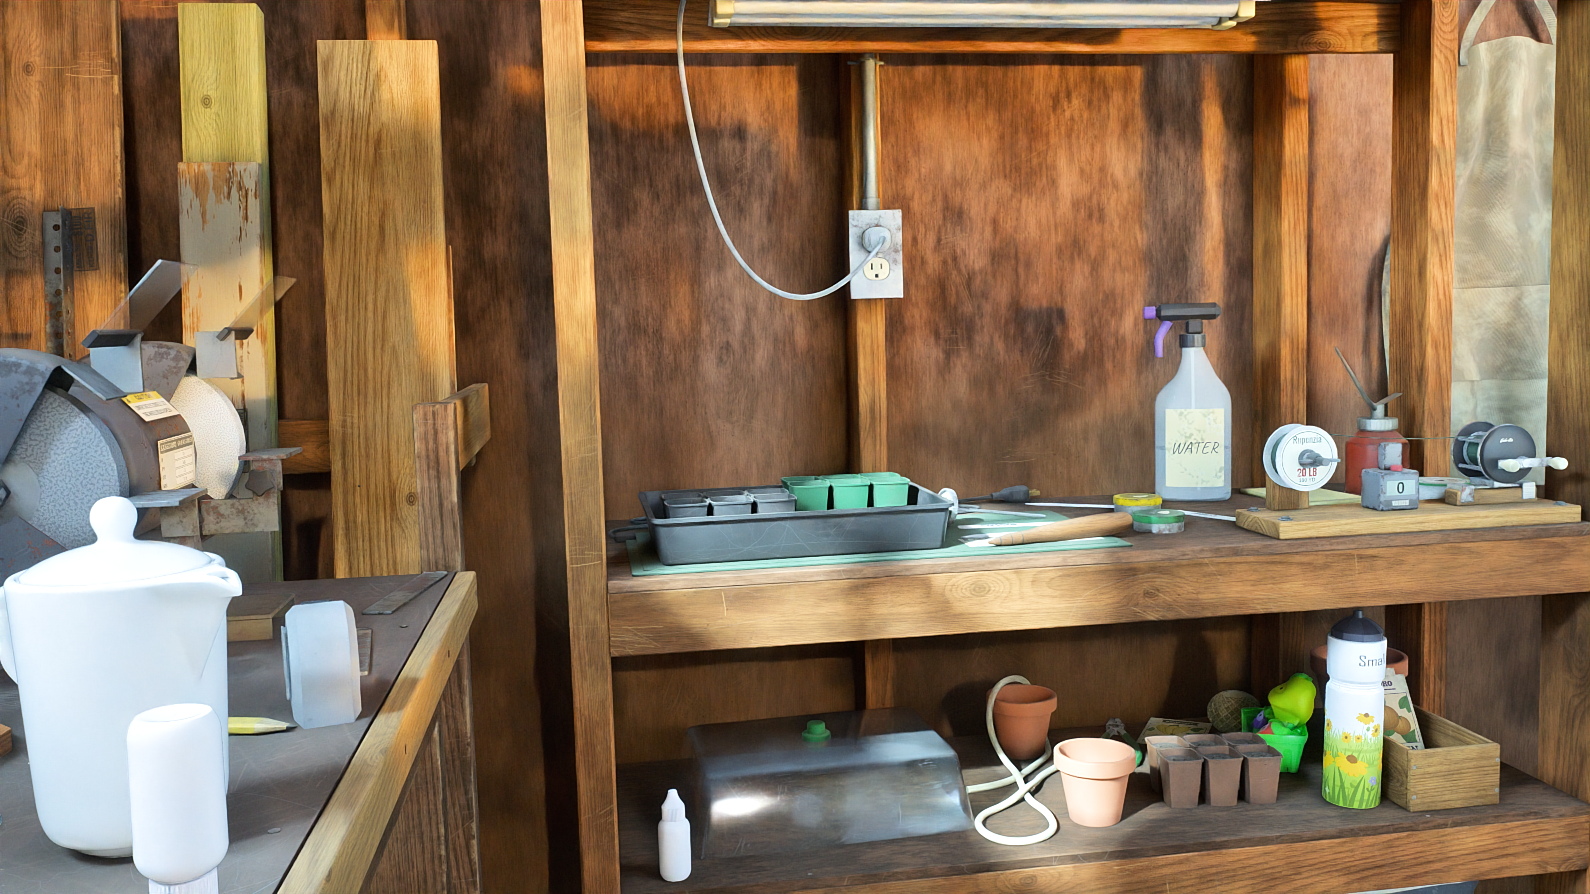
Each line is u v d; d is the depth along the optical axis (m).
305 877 0.566
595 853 1.310
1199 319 1.694
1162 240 1.905
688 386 1.817
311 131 1.711
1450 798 1.478
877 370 1.766
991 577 1.348
